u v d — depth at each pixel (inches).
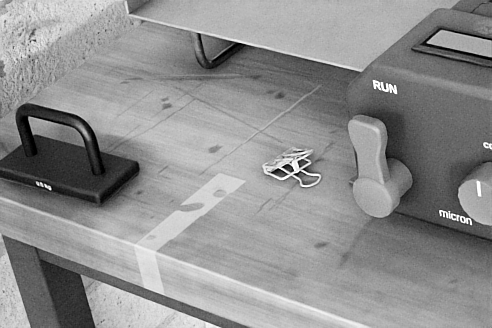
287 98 47.00
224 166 44.04
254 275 39.24
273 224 41.14
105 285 60.30
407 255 39.12
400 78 37.16
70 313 48.97
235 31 46.14
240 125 45.95
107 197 43.10
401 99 37.48
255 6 47.45
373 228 40.36
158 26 52.53
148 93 48.45
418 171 38.45
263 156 44.24
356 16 45.95
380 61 37.64
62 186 43.42
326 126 45.24
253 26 46.27
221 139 45.38
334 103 46.35
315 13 46.49
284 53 44.67
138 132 46.39
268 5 47.39
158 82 49.00
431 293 37.62
